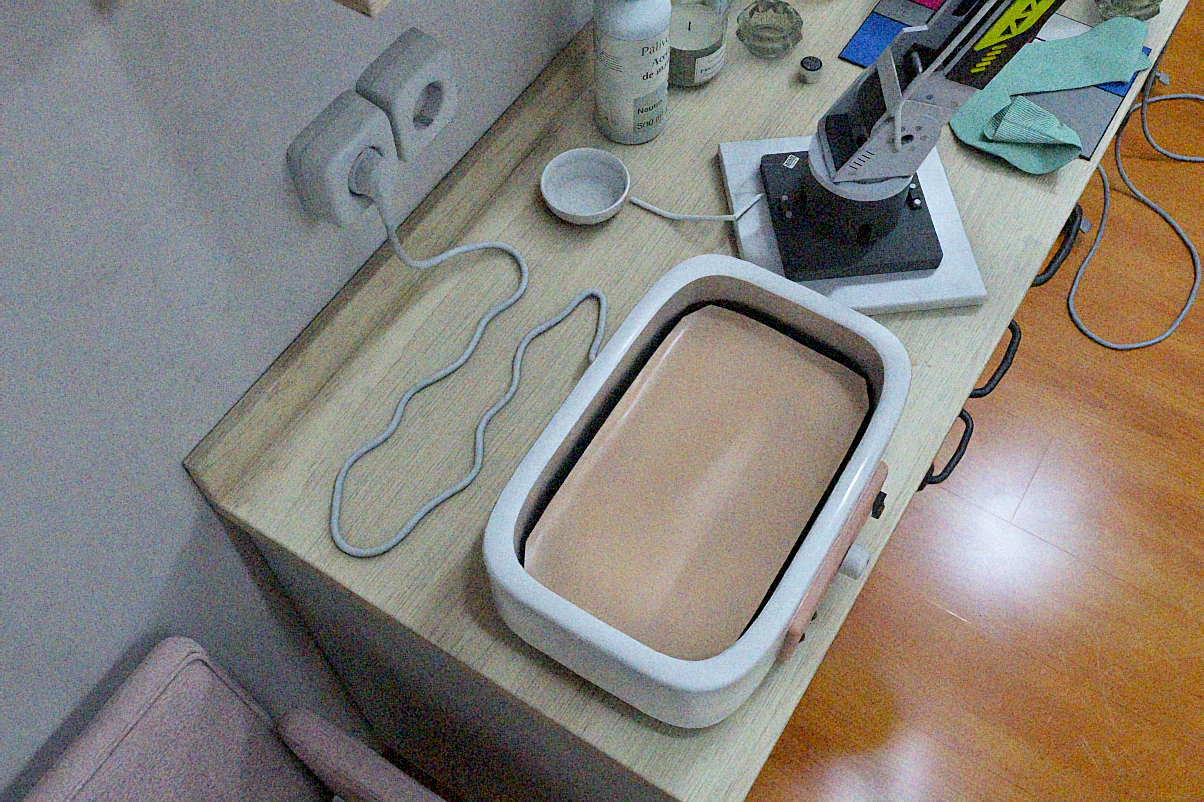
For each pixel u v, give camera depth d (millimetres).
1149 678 1754
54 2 632
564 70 1156
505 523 831
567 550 869
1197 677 1754
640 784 880
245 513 974
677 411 928
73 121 681
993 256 1100
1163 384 2018
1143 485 1919
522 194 1148
